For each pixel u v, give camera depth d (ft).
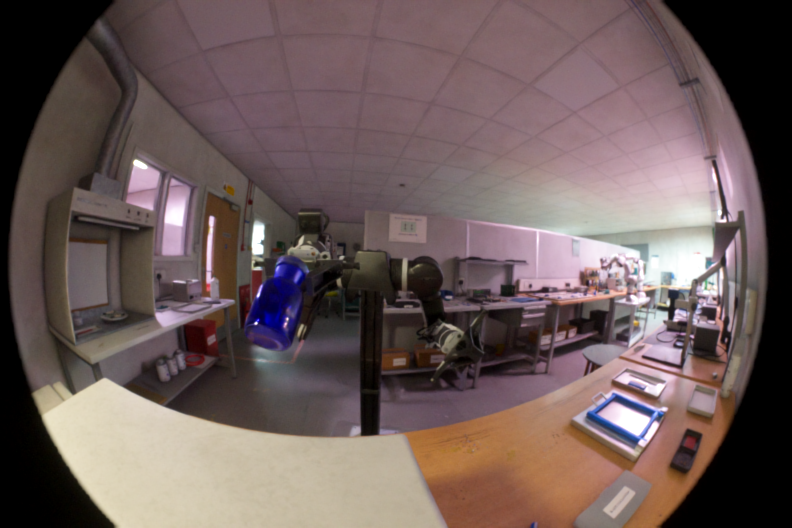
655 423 0.614
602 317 8.531
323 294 2.053
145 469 0.168
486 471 0.986
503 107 5.086
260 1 1.751
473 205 16.424
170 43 1.672
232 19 1.934
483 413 4.969
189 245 6.424
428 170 10.575
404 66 4.074
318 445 0.532
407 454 0.520
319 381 6.663
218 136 6.325
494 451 1.167
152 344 4.061
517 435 1.288
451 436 1.410
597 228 18.314
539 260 9.265
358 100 5.460
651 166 4.749
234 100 4.614
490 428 1.445
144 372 3.345
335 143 8.068
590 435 0.978
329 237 1.504
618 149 4.979
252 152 8.124
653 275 13.439
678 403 0.602
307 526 0.238
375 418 2.180
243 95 4.498
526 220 19.626
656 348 1.812
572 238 9.778
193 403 3.897
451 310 5.969
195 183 6.219
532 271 9.176
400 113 6.094
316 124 6.630
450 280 8.368
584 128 4.783
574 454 0.874
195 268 6.814
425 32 2.978
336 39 3.178
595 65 2.312
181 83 3.096
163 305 4.061
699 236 7.077
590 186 8.972
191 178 5.946
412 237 8.056
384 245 7.893
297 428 4.205
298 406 5.115
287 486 0.348
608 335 7.700
